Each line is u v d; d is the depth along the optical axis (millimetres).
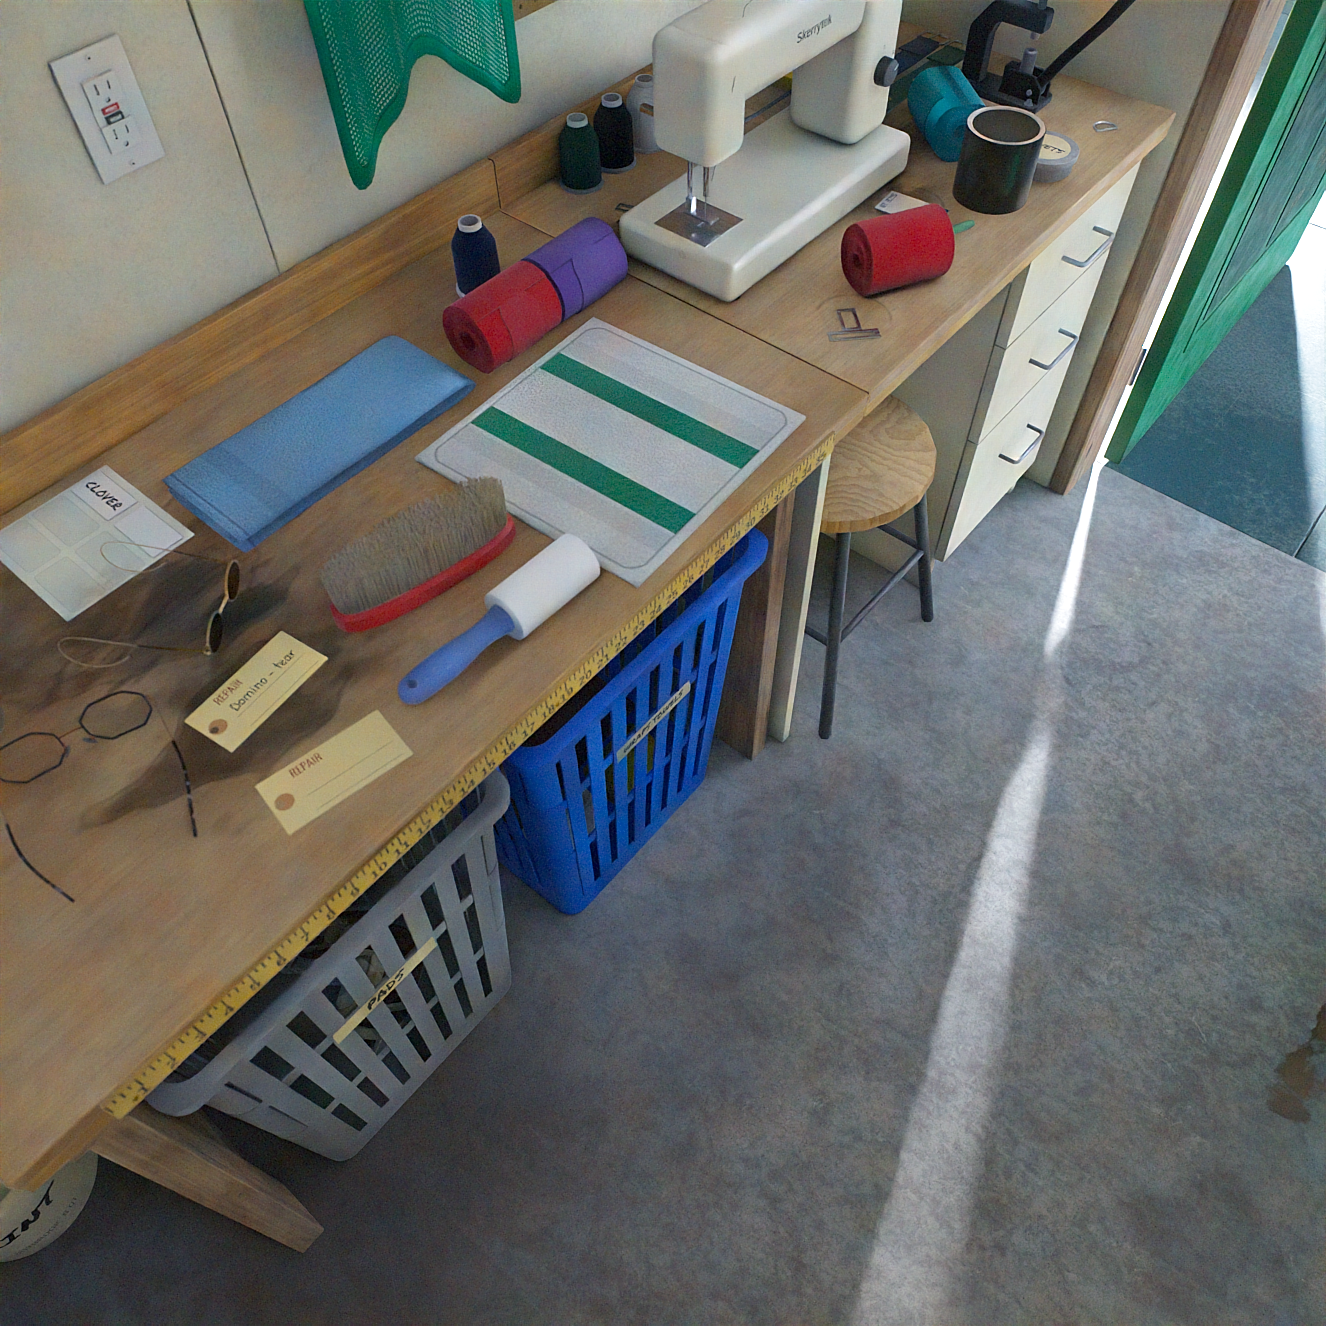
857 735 1871
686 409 1173
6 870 858
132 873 856
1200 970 1617
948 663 1961
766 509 1125
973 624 2014
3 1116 747
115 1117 832
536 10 1277
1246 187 1773
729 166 1365
